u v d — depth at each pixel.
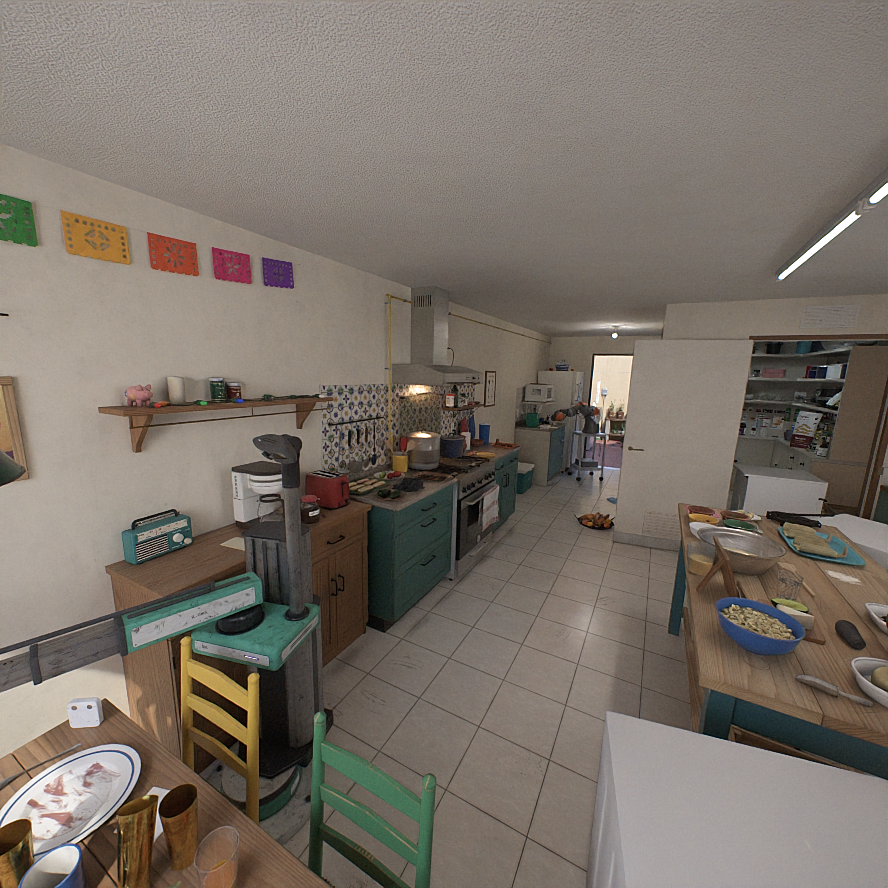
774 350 5.814
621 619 2.881
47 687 1.540
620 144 1.197
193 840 0.796
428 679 2.274
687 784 0.858
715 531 1.956
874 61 0.862
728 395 3.636
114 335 1.603
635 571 3.592
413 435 3.274
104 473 1.625
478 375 3.636
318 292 2.501
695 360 3.676
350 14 0.781
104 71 0.952
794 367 5.996
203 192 1.608
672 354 3.729
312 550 2.124
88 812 0.882
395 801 0.870
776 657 1.220
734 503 4.105
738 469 3.992
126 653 1.172
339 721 1.989
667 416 3.828
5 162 1.296
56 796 0.912
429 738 1.910
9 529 1.399
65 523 1.533
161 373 1.769
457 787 1.689
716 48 0.838
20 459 1.389
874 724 0.990
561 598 3.129
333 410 2.725
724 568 1.515
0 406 1.335
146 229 1.659
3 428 1.347
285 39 0.845
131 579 1.563
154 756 1.016
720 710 1.185
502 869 1.415
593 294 3.451
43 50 0.892
